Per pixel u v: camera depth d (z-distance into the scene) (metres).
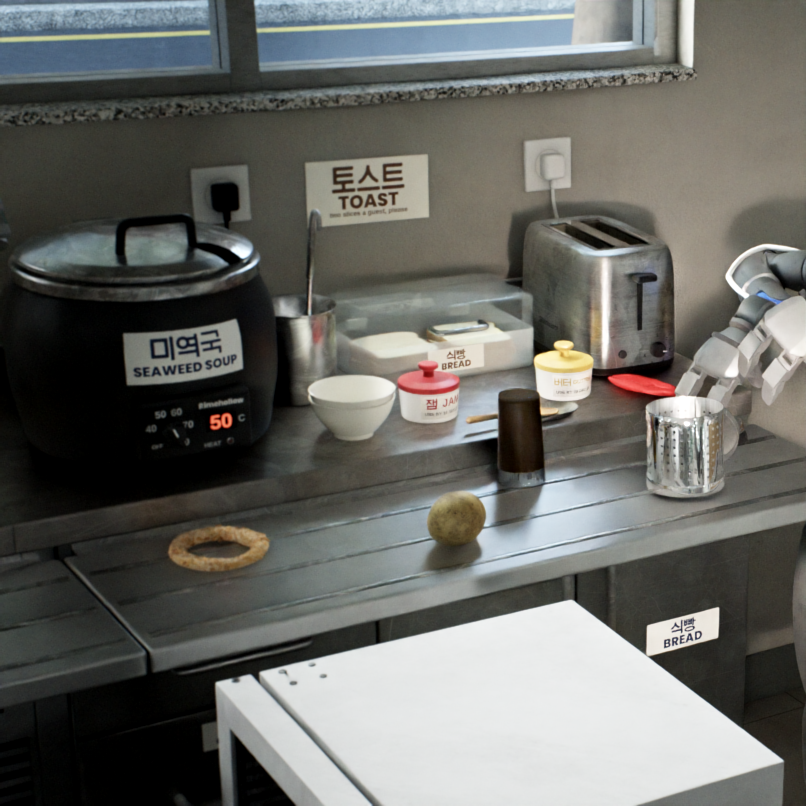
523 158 3.461
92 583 2.562
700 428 2.864
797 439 4.014
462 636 2.431
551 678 2.335
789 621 4.155
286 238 3.259
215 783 2.864
